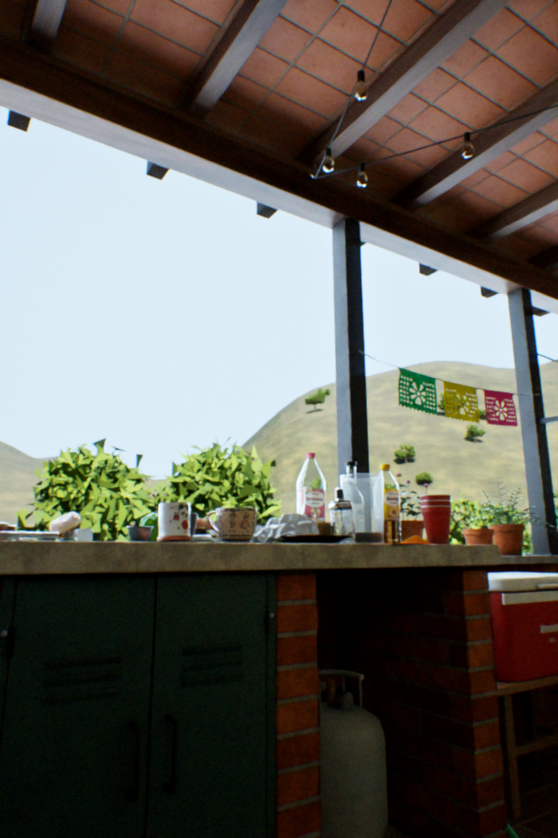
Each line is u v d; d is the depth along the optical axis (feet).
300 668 4.285
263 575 4.270
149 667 3.687
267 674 4.129
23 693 3.274
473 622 5.374
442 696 5.428
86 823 3.316
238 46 6.515
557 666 7.184
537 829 6.020
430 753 5.459
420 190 9.278
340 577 6.903
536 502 10.335
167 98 7.690
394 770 5.810
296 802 4.054
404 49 6.934
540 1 6.314
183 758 3.690
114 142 7.209
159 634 3.764
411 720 5.707
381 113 7.519
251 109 7.885
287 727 4.121
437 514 5.757
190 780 3.686
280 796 3.985
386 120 8.086
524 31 6.684
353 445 8.024
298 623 4.338
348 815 4.812
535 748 7.438
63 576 5.241
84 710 3.430
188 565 3.850
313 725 4.239
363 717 5.252
